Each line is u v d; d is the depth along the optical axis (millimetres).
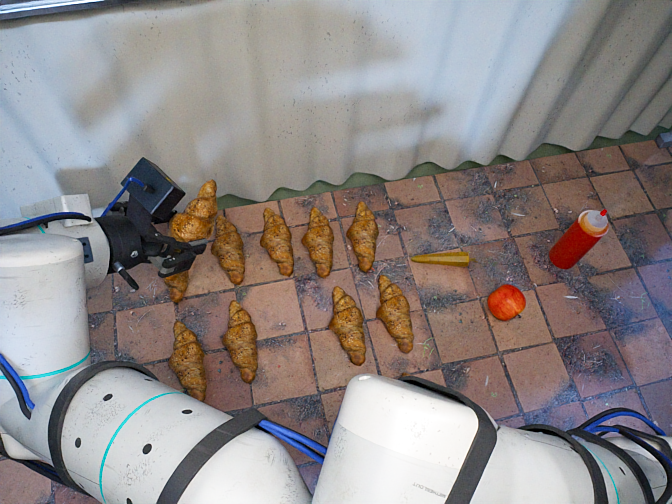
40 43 731
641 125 1298
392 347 1041
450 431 310
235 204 1274
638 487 457
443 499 307
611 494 413
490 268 1128
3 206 1022
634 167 1268
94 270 627
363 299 1084
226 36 791
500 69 995
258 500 350
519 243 1159
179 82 867
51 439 426
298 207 1177
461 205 1197
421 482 304
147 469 369
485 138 1179
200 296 1072
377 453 312
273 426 397
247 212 1166
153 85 840
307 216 1167
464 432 314
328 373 1013
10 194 986
